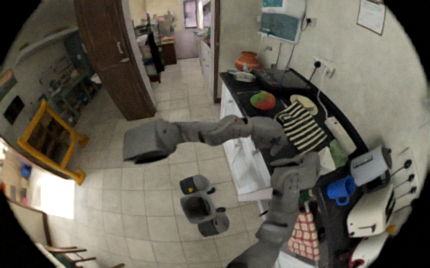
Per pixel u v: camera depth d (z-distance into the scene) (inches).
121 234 25.28
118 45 29.00
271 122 11.49
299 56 28.04
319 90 23.79
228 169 47.72
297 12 16.41
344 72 15.71
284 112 21.42
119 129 60.66
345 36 10.40
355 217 5.44
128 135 6.55
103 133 58.45
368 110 11.92
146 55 71.06
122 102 52.50
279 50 34.86
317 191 12.01
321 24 14.43
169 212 35.49
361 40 7.04
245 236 29.20
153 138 6.05
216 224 14.44
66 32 26.57
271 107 20.51
